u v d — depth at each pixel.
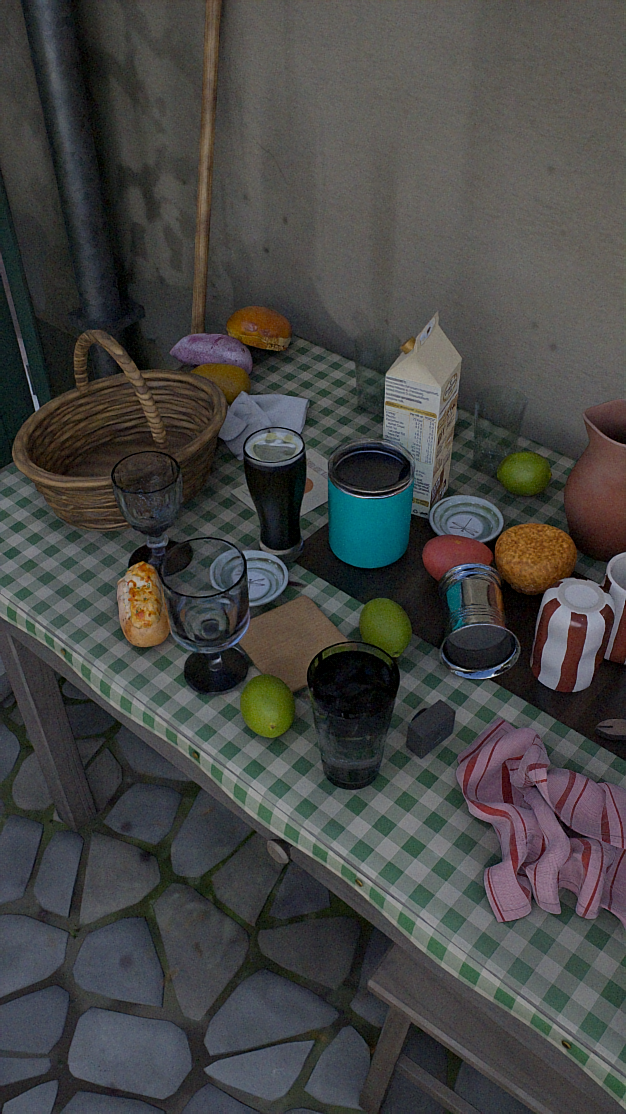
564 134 1.178
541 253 1.288
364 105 1.350
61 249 2.062
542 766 0.920
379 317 1.548
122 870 1.742
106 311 1.918
